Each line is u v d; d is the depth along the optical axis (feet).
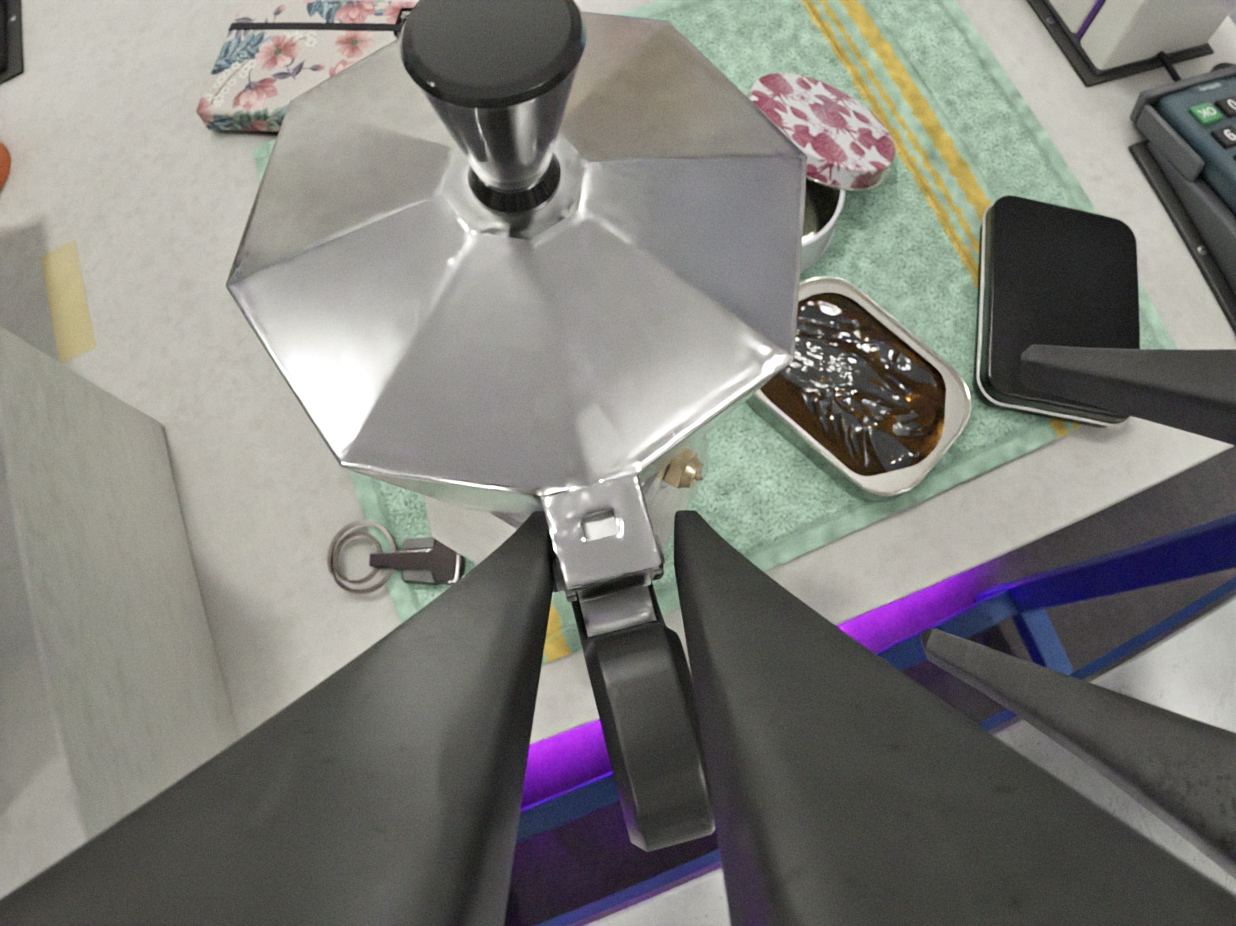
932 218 1.455
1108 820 0.190
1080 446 1.356
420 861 0.186
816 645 0.298
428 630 0.315
